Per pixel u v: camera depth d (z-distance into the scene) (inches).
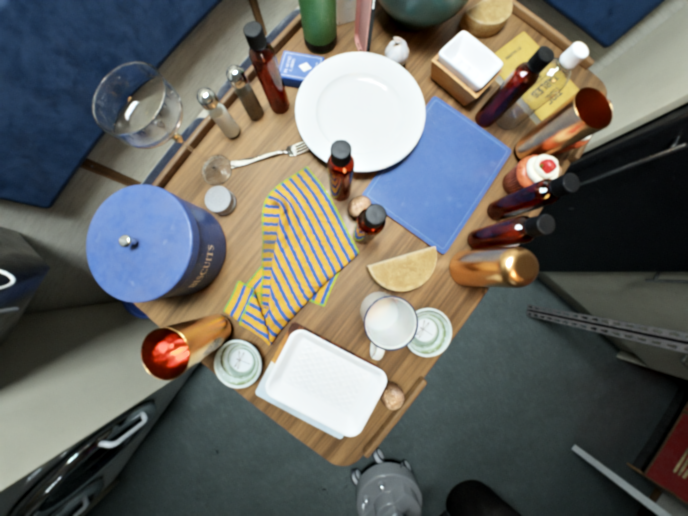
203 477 40.96
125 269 10.06
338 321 13.41
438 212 13.43
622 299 28.04
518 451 41.00
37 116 14.55
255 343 13.36
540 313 39.02
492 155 13.58
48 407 18.26
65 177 18.69
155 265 10.07
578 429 41.11
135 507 40.62
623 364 41.63
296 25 13.81
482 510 32.87
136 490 40.80
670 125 11.44
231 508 40.67
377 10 14.30
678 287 20.31
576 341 41.91
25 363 19.57
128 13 15.15
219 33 23.19
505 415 41.35
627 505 40.18
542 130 11.28
